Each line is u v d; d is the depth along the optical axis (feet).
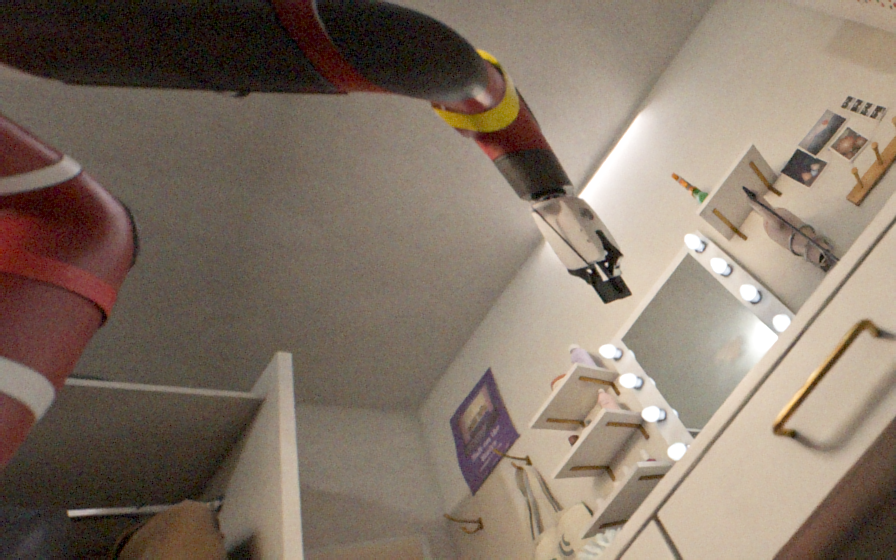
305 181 3.183
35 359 0.916
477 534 3.829
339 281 3.682
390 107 3.250
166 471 2.457
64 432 2.094
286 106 2.908
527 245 4.587
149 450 2.350
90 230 1.127
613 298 2.141
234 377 3.595
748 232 3.333
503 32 3.425
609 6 3.796
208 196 2.916
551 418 3.321
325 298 3.687
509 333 4.452
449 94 1.299
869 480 1.269
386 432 4.406
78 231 1.107
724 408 1.149
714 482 1.110
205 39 0.995
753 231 3.312
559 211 1.790
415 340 4.400
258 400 2.548
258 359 3.630
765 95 3.662
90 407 2.103
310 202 3.268
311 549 3.199
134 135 2.582
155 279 2.980
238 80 1.075
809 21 3.660
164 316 3.114
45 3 0.877
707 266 3.223
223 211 3.002
